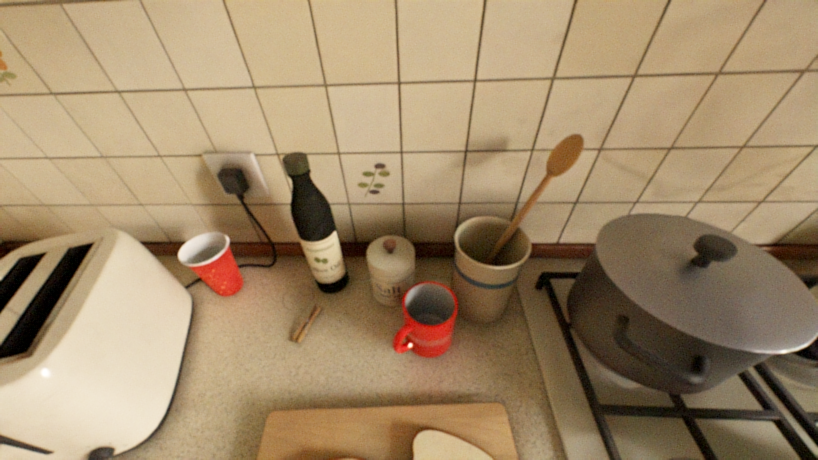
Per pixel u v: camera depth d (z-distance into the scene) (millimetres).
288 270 614
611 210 525
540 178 487
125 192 548
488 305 467
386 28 355
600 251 374
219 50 380
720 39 347
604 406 366
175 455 391
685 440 374
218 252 565
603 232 398
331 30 359
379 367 463
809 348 423
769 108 397
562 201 517
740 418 353
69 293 349
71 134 472
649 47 356
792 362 435
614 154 452
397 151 470
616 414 364
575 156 385
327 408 405
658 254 356
